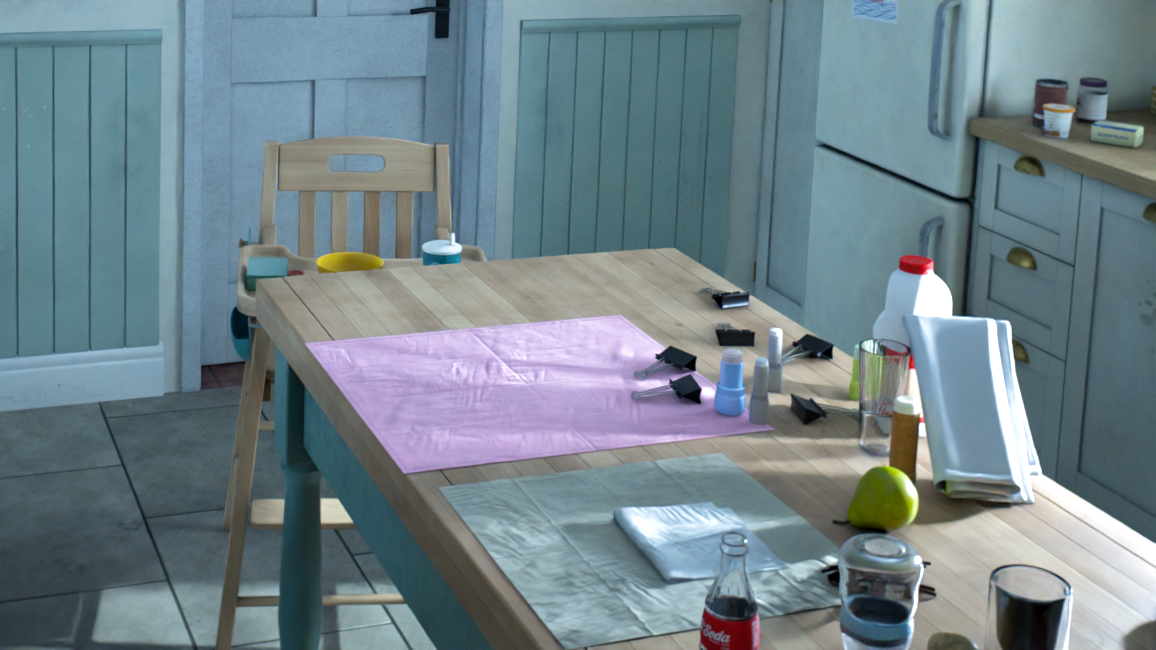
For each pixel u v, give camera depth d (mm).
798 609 1702
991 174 4110
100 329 4538
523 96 4855
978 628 1680
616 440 2111
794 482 2007
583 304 2634
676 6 4986
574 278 2764
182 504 3958
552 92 4884
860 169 4547
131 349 4573
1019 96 4179
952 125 4165
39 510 3904
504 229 4905
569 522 1881
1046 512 1948
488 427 2139
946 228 4196
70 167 4447
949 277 4195
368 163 4918
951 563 1816
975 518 1926
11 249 4427
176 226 4575
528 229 4922
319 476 2690
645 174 5025
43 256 4458
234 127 4768
